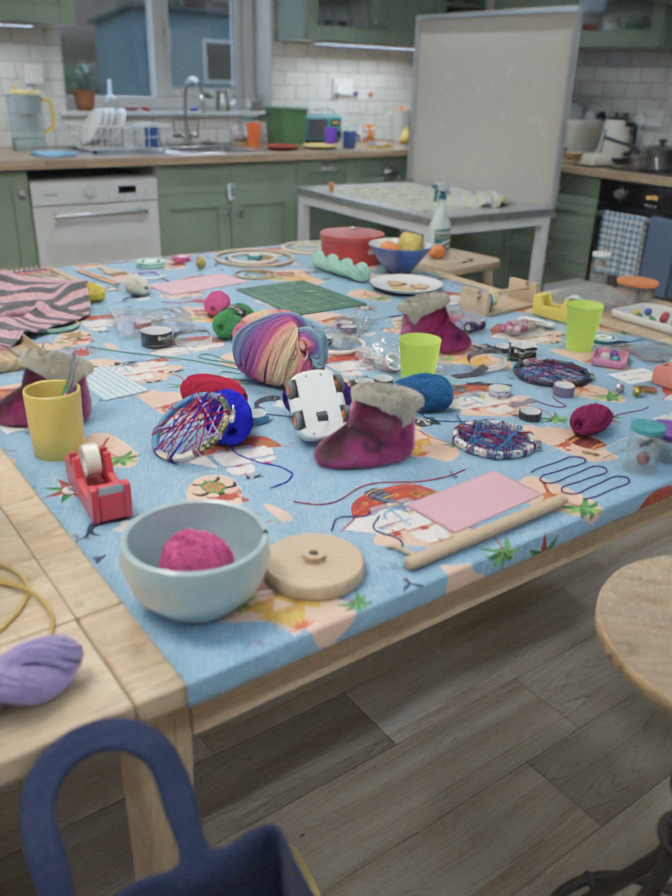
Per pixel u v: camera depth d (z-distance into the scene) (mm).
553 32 3555
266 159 4106
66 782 1585
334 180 4448
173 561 834
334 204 3934
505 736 1732
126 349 1667
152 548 900
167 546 851
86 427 1300
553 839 1500
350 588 903
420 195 4013
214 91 4659
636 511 1264
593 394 1510
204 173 3979
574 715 1795
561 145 3641
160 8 4301
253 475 1163
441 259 3101
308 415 1242
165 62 4438
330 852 1460
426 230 3420
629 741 1730
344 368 1601
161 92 4463
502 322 1942
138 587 799
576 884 1153
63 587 902
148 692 754
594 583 2273
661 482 1183
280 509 1074
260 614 865
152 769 711
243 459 1210
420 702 1818
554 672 1924
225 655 802
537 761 1671
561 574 2309
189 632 833
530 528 1049
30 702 712
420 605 936
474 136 4076
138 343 1706
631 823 1538
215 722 875
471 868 1439
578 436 1328
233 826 1505
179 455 1178
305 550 935
